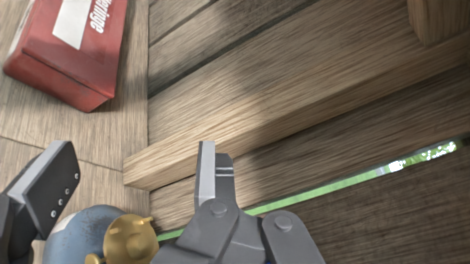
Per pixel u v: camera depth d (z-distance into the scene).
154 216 0.454
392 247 0.269
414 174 0.279
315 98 0.287
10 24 0.338
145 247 0.266
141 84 0.521
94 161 0.380
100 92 0.361
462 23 0.221
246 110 0.329
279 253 0.074
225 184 0.105
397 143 0.297
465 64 0.281
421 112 0.292
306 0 0.425
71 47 0.338
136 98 0.496
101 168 0.386
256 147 0.361
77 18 0.361
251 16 0.477
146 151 0.401
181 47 0.554
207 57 0.504
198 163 0.109
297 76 0.306
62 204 0.113
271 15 0.453
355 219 0.297
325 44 0.383
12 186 0.098
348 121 0.334
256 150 0.390
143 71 0.538
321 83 0.288
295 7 0.433
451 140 0.278
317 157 0.341
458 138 0.276
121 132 0.440
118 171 0.410
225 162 0.117
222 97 0.454
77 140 0.369
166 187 0.458
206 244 0.076
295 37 0.414
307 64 0.389
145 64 0.551
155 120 0.526
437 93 0.289
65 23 0.341
